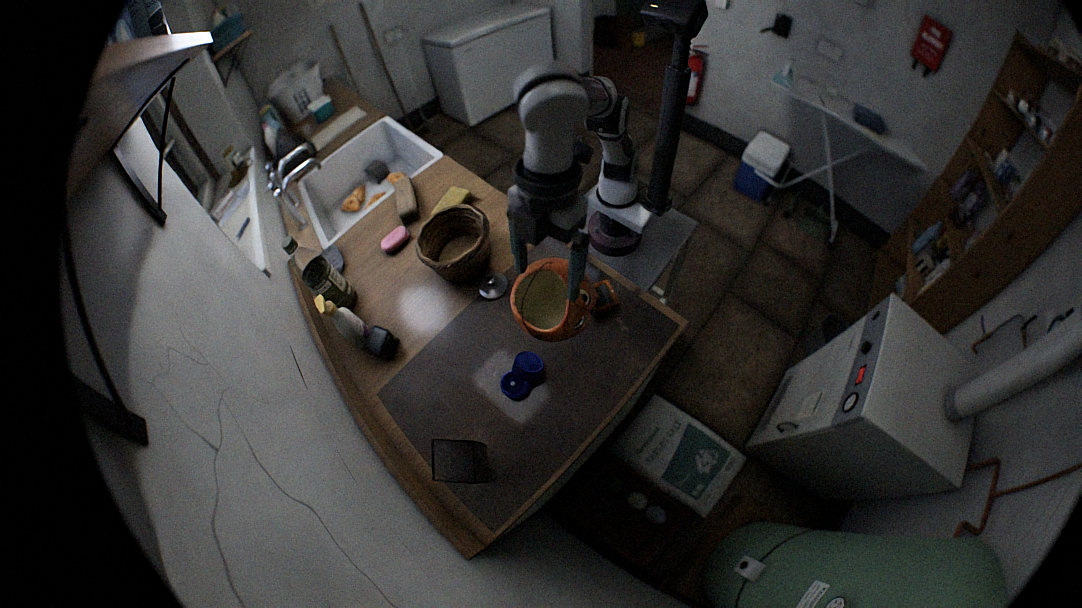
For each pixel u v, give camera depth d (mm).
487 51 2236
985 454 382
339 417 438
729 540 913
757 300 1730
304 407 350
